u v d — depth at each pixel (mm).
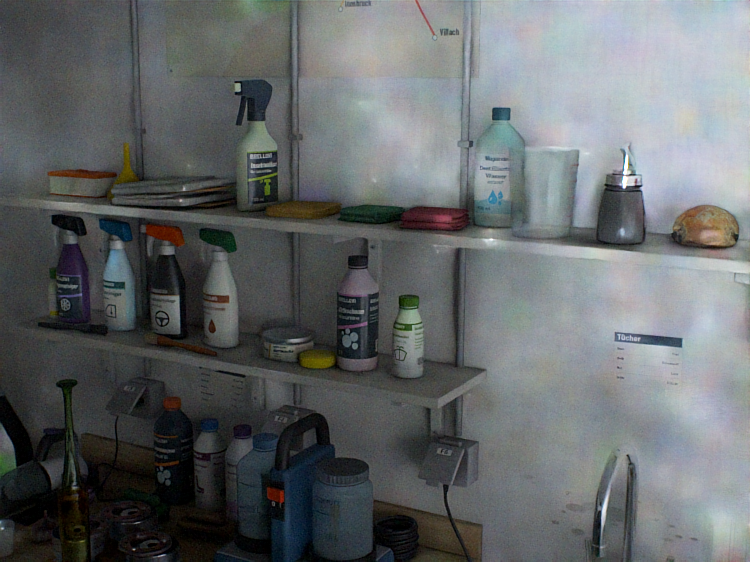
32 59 2438
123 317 2246
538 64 1832
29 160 2499
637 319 1821
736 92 1676
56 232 2324
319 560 1805
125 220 2378
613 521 1908
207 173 2238
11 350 2646
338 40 2020
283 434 1796
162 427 2260
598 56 1777
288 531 1805
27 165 2506
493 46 1868
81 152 2411
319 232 1858
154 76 2265
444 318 2011
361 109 2024
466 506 2057
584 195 1831
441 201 1972
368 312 1936
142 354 2122
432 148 1962
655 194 1769
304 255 2149
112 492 2364
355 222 1878
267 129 2141
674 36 1709
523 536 2006
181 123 2250
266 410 2268
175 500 2287
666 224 1768
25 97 2470
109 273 2238
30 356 2615
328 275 2127
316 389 2191
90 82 2360
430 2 1910
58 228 2323
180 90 2236
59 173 2259
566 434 1925
